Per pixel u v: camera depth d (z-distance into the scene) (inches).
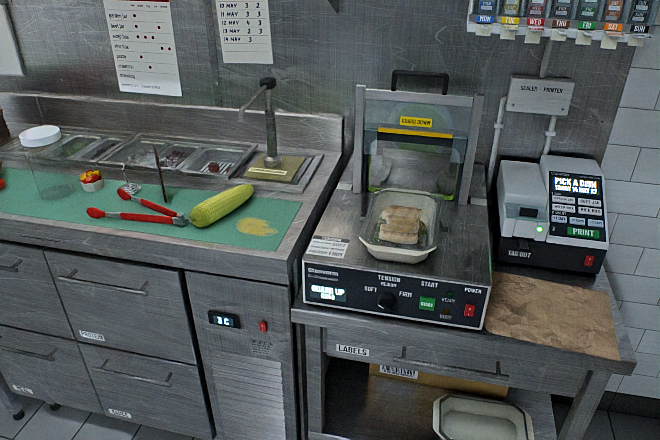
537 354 38.91
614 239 55.97
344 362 61.08
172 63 56.93
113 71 59.32
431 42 49.46
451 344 40.40
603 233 44.84
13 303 53.50
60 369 58.09
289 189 49.03
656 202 52.64
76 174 52.55
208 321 48.11
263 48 53.60
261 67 54.88
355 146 46.38
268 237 42.43
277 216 45.32
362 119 44.85
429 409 55.23
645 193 52.43
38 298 51.94
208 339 49.50
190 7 53.16
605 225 45.22
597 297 43.50
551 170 48.83
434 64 50.50
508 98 49.19
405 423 53.72
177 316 48.13
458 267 38.90
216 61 55.60
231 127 58.81
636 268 57.18
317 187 50.01
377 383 58.34
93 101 61.32
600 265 45.39
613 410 69.17
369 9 49.18
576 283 45.27
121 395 57.83
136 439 65.84
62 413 69.10
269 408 52.92
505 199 47.20
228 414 54.94
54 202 47.49
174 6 53.49
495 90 50.43
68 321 52.92
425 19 48.47
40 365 58.72
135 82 59.30
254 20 52.24
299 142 57.79
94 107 61.75
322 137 56.80
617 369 37.89
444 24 48.30
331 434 52.59
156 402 56.83
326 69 53.34
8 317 55.13
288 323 45.72
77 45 58.60
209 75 56.79
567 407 70.12
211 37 54.28
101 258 46.76
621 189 52.83
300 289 44.63
